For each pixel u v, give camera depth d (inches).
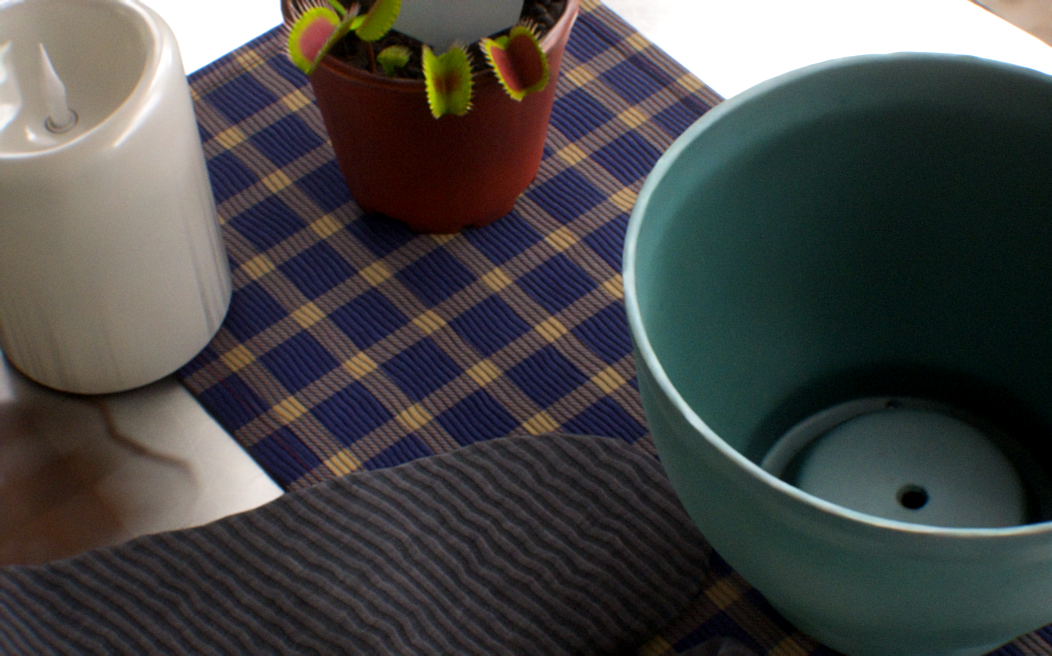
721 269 27.01
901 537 22.37
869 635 24.42
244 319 29.78
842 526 22.53
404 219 30.39
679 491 24.69
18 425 28.89
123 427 28.87
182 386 29.26
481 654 26.31
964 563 22.66
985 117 26.66
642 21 33.27
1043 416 27.63
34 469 28.48
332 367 29.26
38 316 28.08
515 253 30.39
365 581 26.88
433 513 27.57
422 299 29.93
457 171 29.50
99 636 26.71
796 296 27.78
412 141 28.97
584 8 33.30
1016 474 27.19
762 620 26.76
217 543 27.50
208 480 28.33
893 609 23.52
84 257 27.24
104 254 27.30
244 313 29.85
